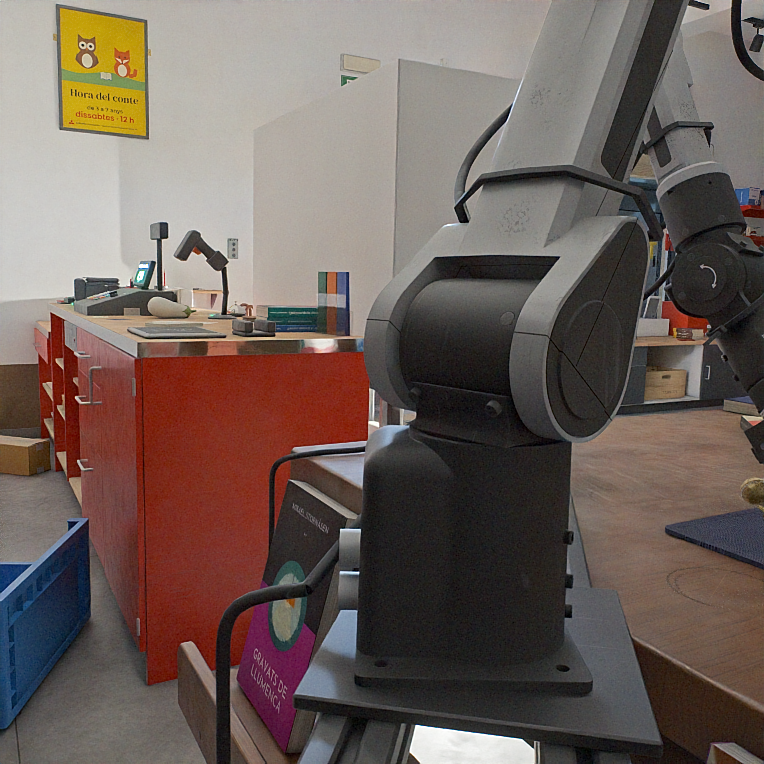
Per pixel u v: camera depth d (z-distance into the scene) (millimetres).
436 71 2352
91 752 1690
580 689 281
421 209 2389
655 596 459
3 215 4595
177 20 4927
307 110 2914
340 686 281
